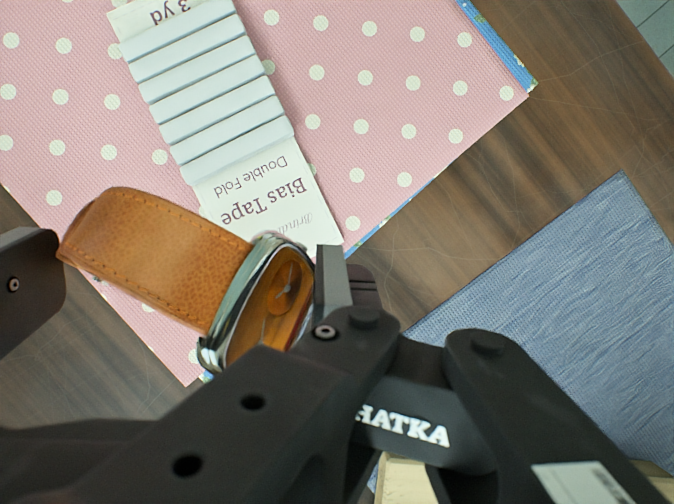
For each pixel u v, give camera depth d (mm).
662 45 967
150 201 86
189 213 89
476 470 67
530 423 51
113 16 181
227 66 181
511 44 196
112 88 185
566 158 200
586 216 201
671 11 965
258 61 181
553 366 203
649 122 202
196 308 89
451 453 67
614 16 199
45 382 189
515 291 201
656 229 204
